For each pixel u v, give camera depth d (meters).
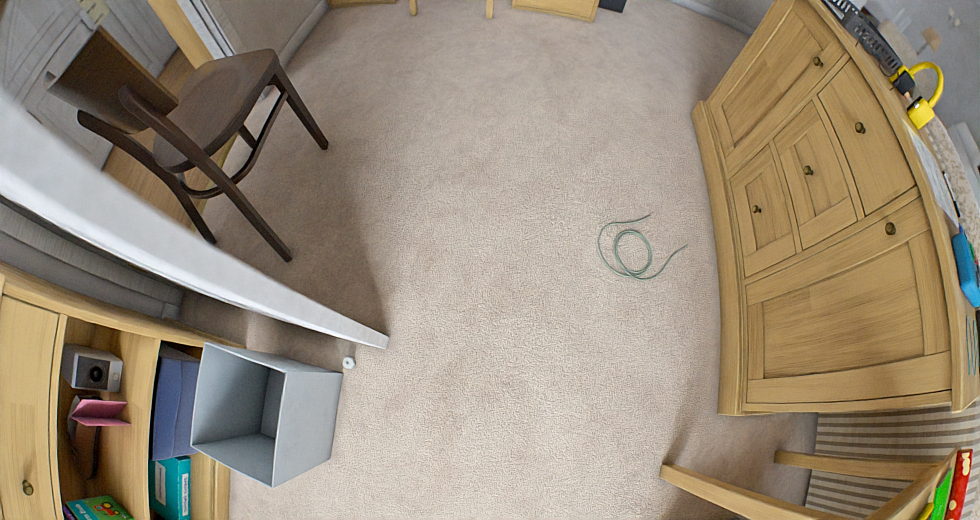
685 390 0.873
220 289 0.263
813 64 0.486
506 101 1.186
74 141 0.891
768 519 0.355
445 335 0.929
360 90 1.213
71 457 0.364
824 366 0.482
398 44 1.306
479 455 0.830
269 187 1.078
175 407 0.621
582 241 1.015
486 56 1.272
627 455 0.822
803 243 0.603
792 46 0.555
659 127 1.171
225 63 0.698
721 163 1.007
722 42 1.446
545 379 0.893
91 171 0.108
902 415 0.355
